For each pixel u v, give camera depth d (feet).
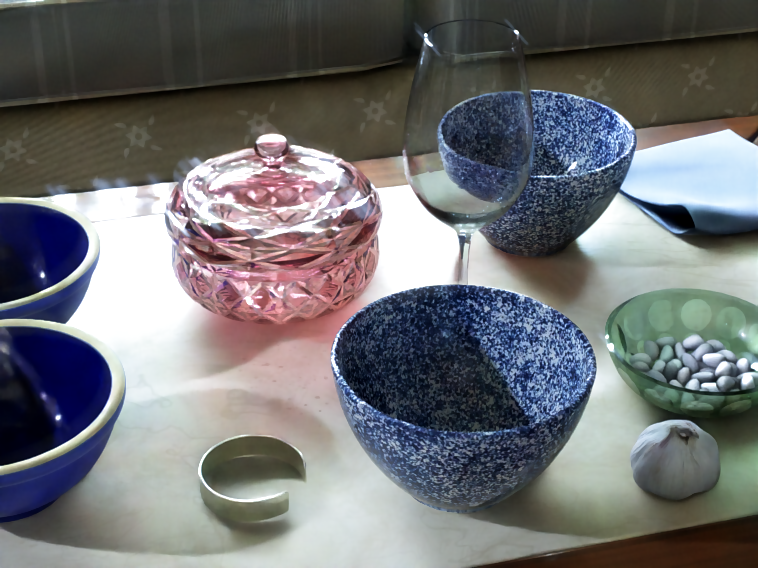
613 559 2.497
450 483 2.421
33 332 2.732
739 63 5.668
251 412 2.858
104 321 3.142
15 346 2.741
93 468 2.702
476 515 2.593
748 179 3.715
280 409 2.867
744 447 2.770
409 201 3.636
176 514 2.590
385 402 2.701
